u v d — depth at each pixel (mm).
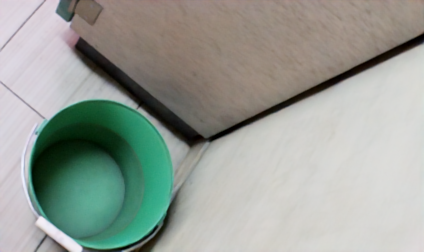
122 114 1066
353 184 597
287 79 904
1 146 1156
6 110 1178
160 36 1006
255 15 817
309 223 621
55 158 1198
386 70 721
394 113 624
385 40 710
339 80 846
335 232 560
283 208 706
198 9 879
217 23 883
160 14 948
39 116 1207
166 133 1327
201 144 1274
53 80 1239
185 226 992
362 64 809
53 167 1192
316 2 725
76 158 1219
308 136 801
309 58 829
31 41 1235
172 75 1100
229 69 973
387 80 698
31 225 1147
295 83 901
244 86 991
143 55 1097
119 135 1154
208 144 1255
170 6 913
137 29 1029
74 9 1084
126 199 1229
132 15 998
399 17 663
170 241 1005
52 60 1247
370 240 497
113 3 999
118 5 996
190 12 897
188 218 1010
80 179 1212
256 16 817
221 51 941
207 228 890
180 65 1052
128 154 1188
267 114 1042
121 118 1084
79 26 1144
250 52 899
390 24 681
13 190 1147
